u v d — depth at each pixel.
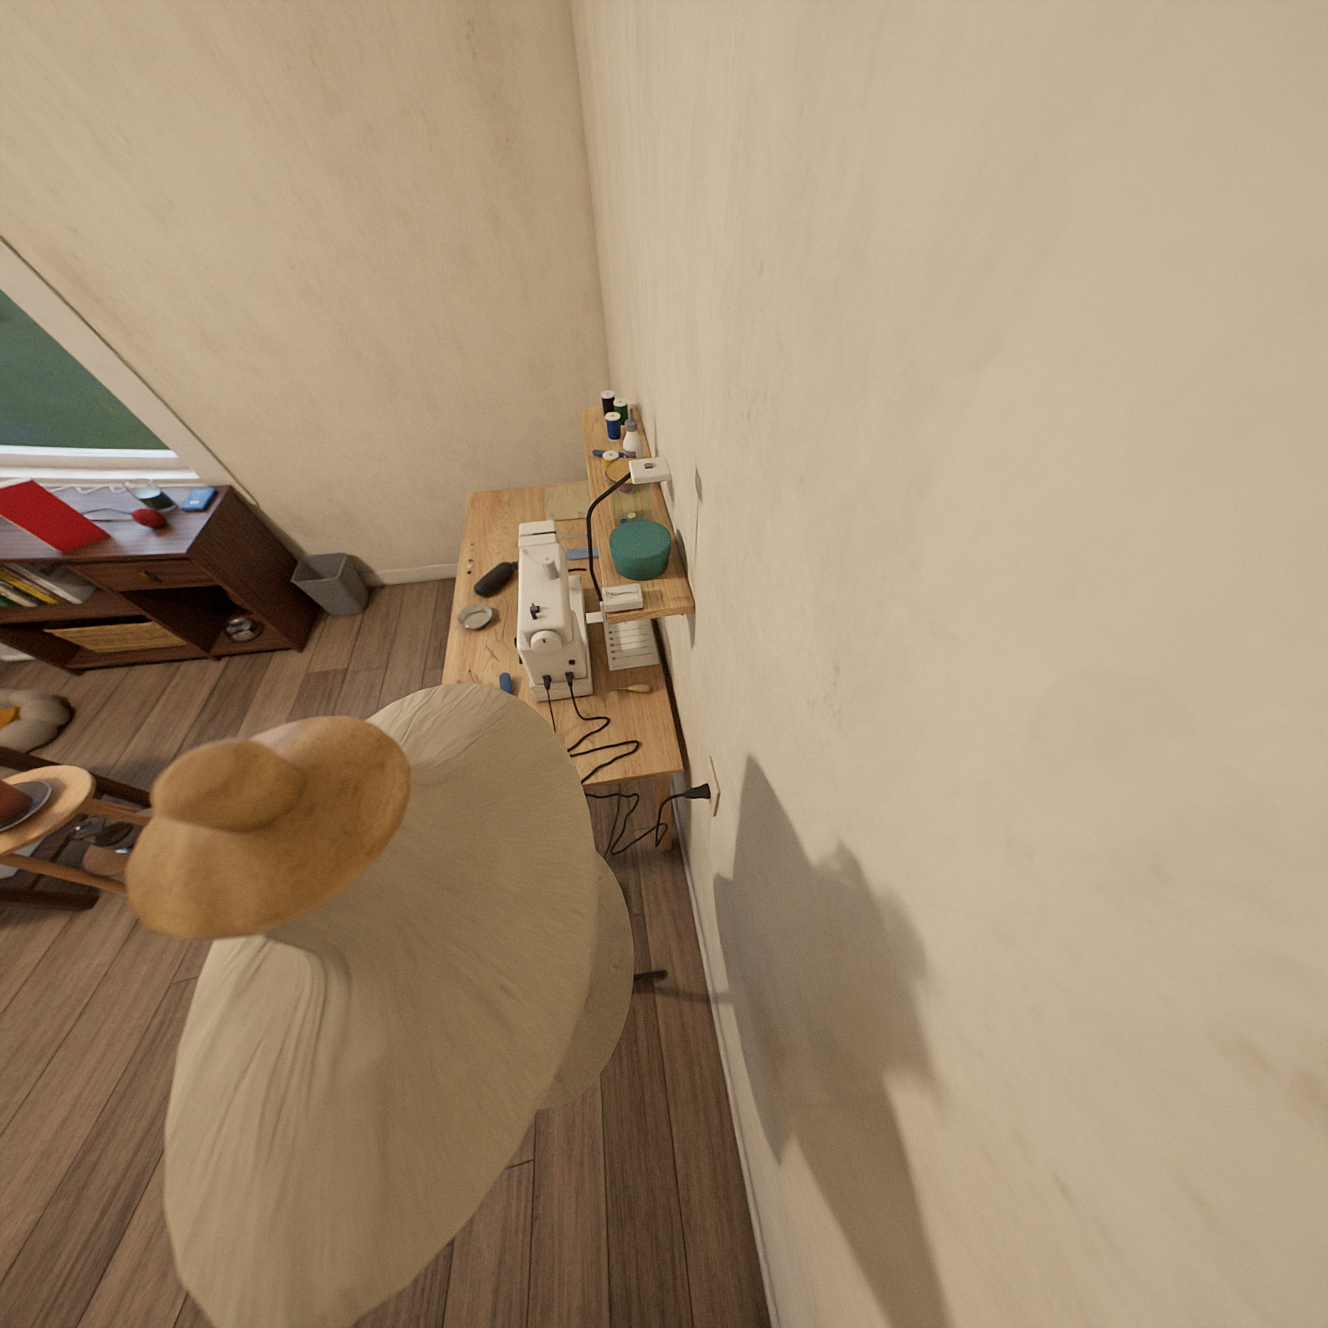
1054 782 0.149
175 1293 1.218
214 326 1.699
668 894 1.622
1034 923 0.167
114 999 1.521
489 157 1.487
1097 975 0.149
